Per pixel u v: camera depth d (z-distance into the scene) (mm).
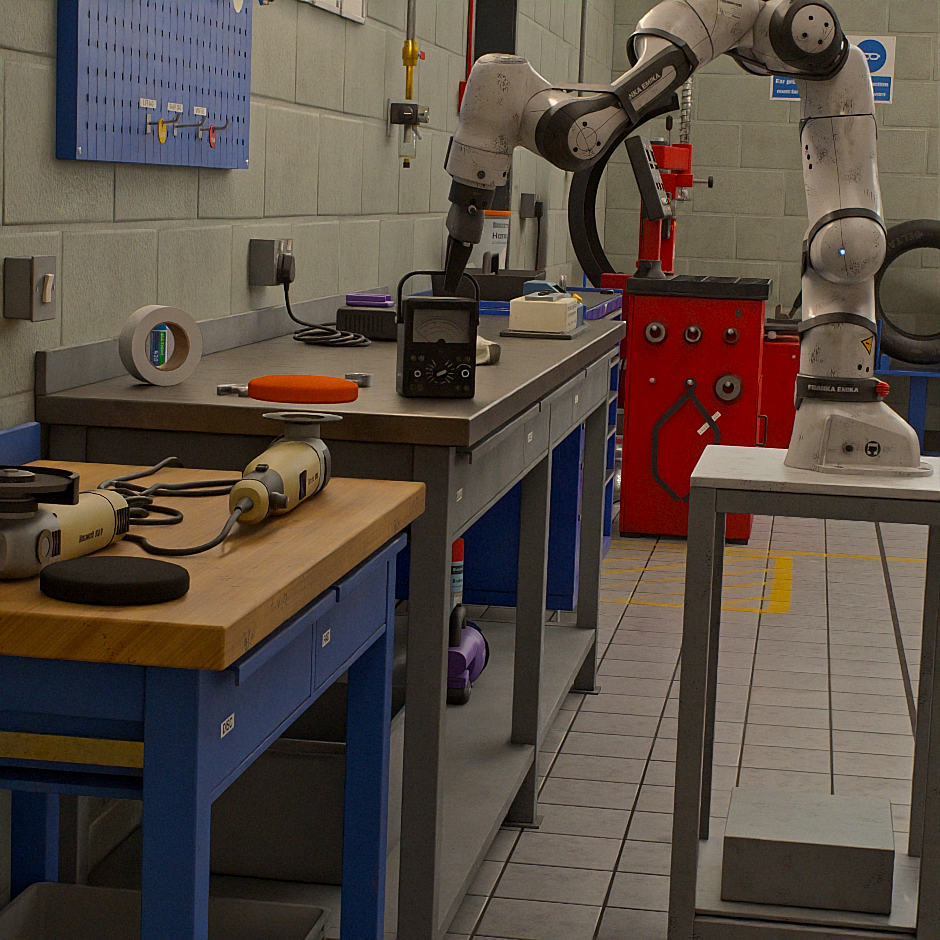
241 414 2910
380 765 2792
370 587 2655
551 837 4071
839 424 3234
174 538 2304
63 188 3020
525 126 3063
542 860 3929
